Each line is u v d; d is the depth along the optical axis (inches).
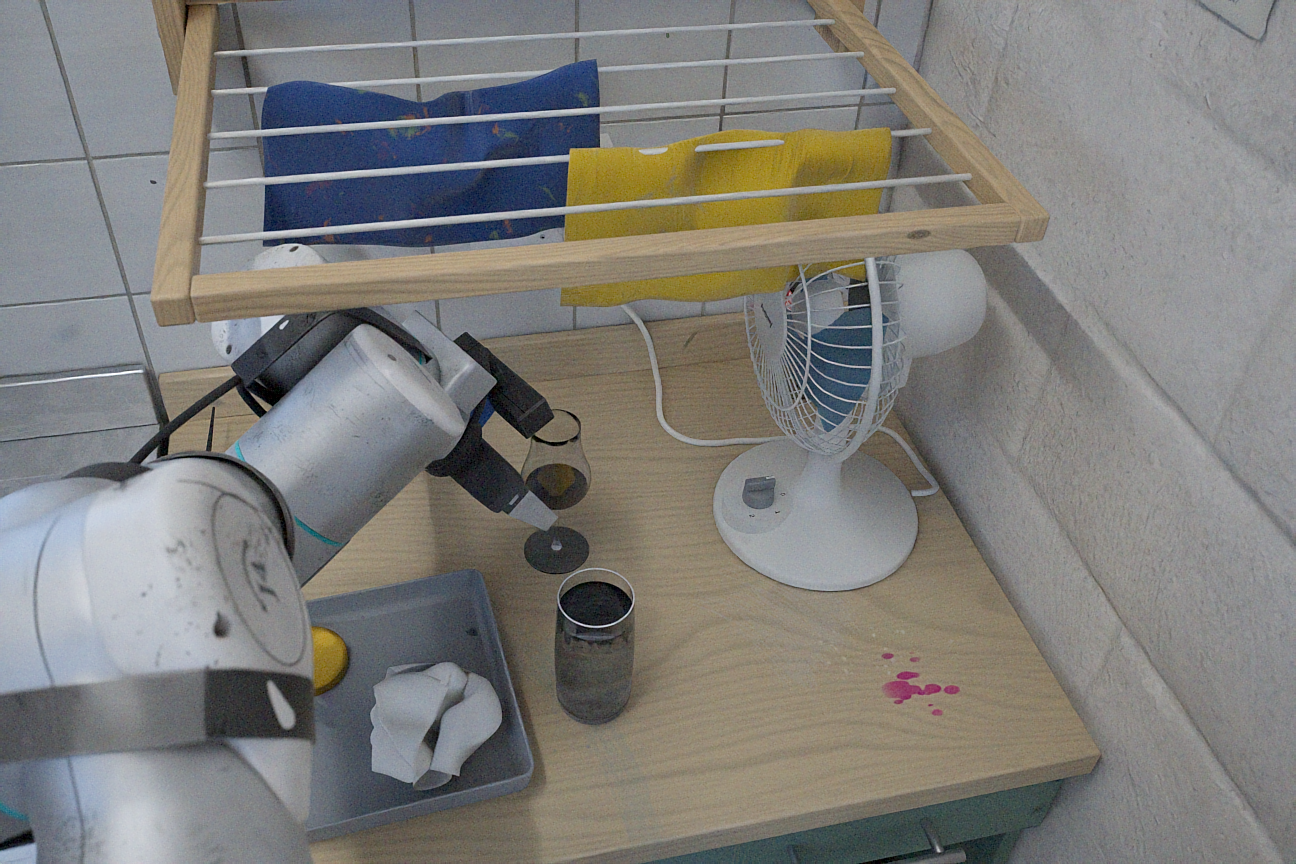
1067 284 39.54
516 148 38.08
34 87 40.44
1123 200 35.86
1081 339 39.03
